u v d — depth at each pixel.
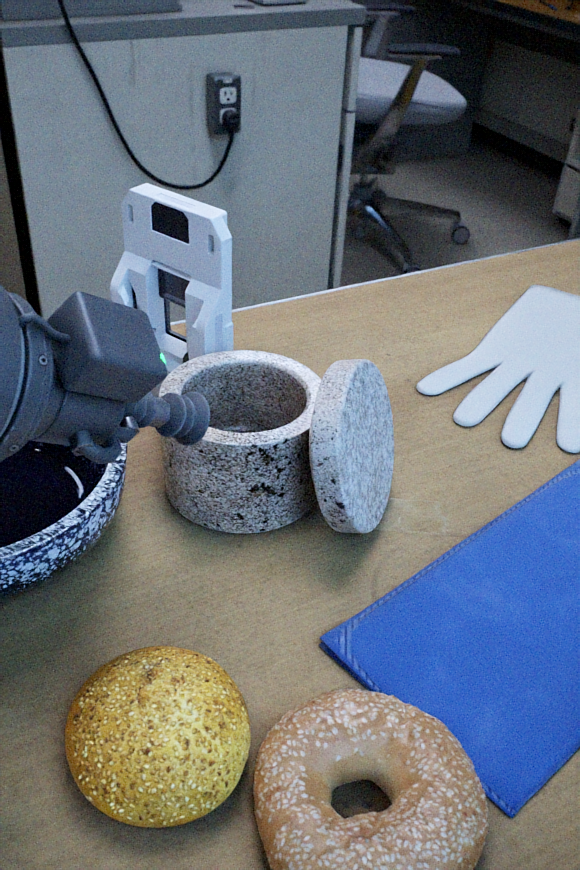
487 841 0.317
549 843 0.317
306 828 0.294
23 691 0.362
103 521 0.395
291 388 0.468
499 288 0.692
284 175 1.803
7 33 1.406
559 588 0.419
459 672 0.376
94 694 0.325
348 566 0.430
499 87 3.568
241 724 0.325
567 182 3.027
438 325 0.638
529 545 0.444
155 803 0.301
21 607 0.399
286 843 0.291
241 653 0.383
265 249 1.885
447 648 0.386
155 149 1.637
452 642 0.389
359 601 0.411
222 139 1.690
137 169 1.642
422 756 0.313
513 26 3.416
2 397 0.269
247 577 0.421
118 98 1.550
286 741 0.319
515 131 3.560
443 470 0.496
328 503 0.403
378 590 0.417
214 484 0.425
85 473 0.455
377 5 2.757
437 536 0.451
